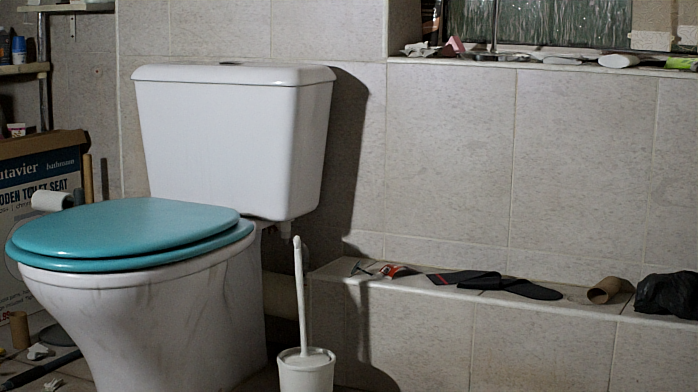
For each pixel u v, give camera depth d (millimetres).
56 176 2389
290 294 2013
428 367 1851
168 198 1999
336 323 1920
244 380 1969
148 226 1657
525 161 1830
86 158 2365
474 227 1911
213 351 1824
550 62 1779
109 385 1714
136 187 2274
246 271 1977
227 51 2066
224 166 1910
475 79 1833
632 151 1731
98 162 2468
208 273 1654
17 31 2493
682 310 1612
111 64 2370
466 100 1852
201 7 2068
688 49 1707
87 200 2396
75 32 2400
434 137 1902
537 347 1737
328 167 2025
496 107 1829
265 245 2147
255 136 1856
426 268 1965
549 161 1808
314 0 1943
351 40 1929
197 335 1737
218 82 1850
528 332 1738
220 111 1875
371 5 1890
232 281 1928
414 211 1962
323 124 1933
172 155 1961
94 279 1506
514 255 1888
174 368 1718
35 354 2034
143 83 1942
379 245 2017
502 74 1807
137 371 1678
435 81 1871
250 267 1993
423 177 1934
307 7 1954
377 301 1865
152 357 1669
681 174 1700
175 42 2122
